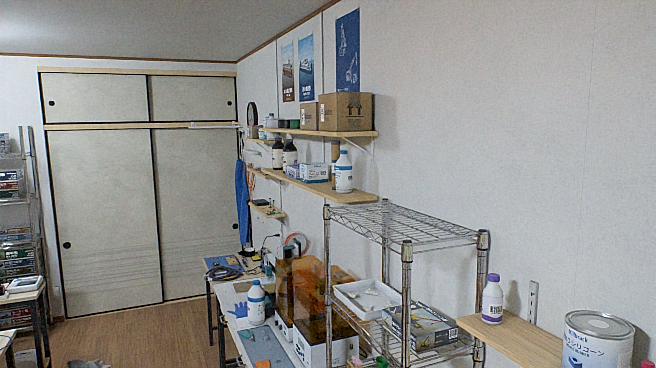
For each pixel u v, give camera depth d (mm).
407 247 1148
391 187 1757
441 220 1437
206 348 3514
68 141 3870
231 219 4567
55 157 3848
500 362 1264
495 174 1229
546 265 1092
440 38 1408
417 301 1642
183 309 4245
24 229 3598
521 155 1140
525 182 1134
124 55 3833
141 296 4289
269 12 2364
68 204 3936
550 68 1041
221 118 4389
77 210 3971
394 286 1791
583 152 978
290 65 2803
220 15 2416
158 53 3747
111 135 3997
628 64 875
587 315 921
